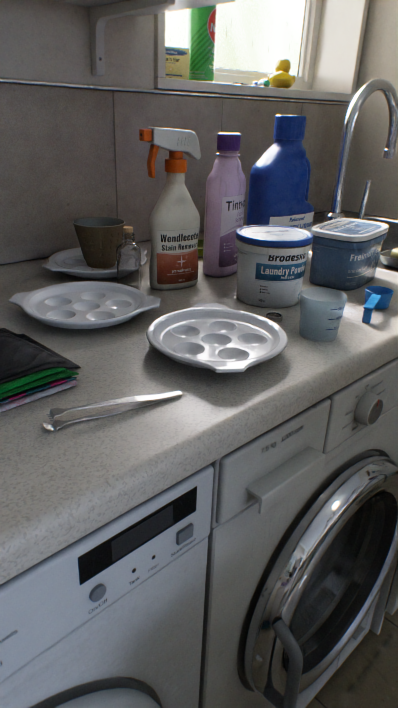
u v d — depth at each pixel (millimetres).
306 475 659
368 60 1475
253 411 518
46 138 926
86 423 483
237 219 902
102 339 660
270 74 1454
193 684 699
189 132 772
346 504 762
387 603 1241
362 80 1502
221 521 602
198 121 1149
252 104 1244
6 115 867
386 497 921
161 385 554
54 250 1009
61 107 926
